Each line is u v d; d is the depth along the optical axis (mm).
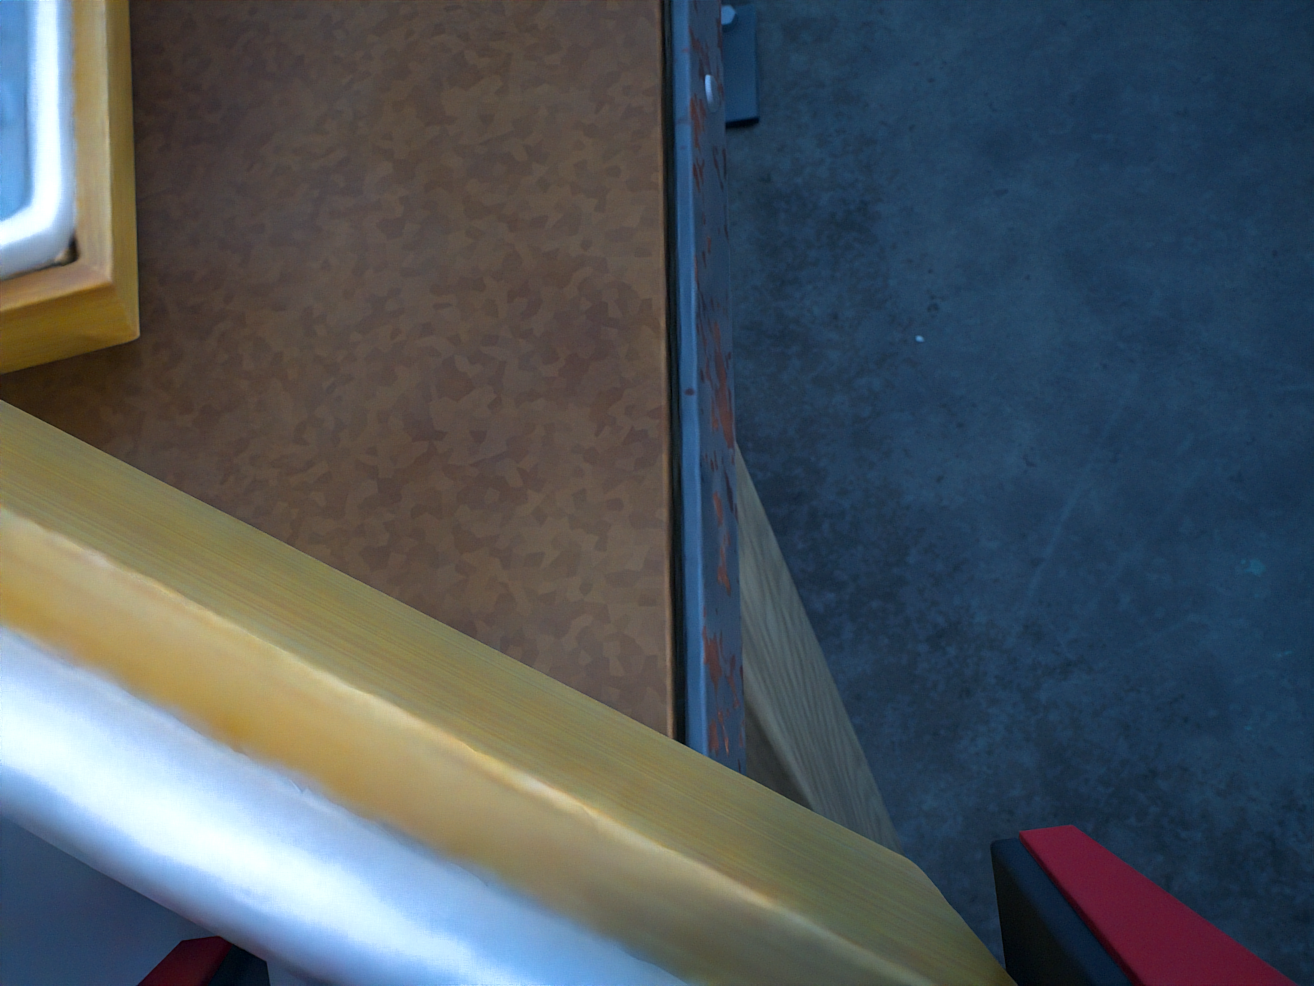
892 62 1493
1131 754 1238
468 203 439
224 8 481
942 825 1250
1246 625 1253
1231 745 1225
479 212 437
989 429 1352
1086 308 1370
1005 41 1475
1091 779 1238
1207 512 1289
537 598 395
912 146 1459
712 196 448
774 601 769
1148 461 1313
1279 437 1297
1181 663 1253
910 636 1306
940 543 1327
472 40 457
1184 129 1407
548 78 447
